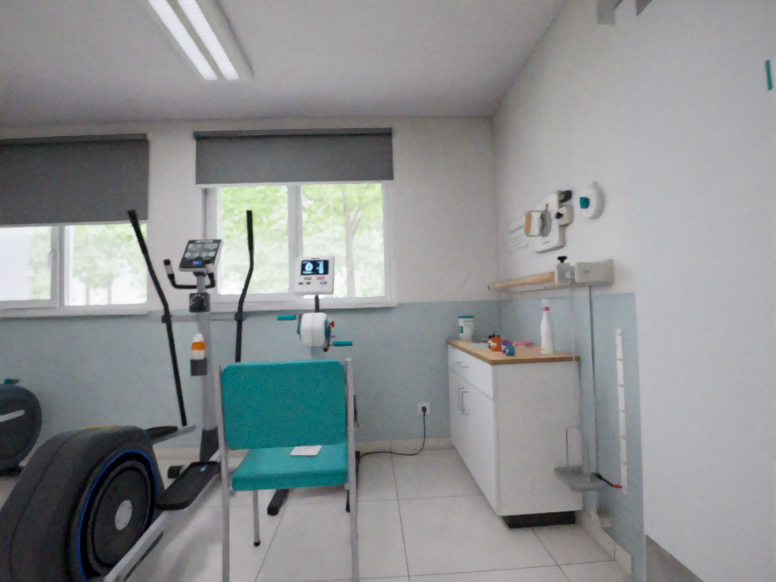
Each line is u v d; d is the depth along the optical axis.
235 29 1.886
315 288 2.233
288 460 1.421
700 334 1.018
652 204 1.185
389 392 2.763
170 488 1.558
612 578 1.381
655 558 1.190
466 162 2.852
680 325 1.088
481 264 2.826
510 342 1.815
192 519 1.883
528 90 2.204
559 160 1.880
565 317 1.872
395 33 1.961
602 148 1.527
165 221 2.748
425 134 2.848
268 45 2.018
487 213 2.843
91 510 1.128
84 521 1.097
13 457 2.270
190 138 2.779
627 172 1.382
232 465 2.386
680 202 1.073
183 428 2.228
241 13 1.782
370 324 2.777
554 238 1.899
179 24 1.748
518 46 2.082
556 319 1.965
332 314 2.769
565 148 1.817
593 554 1.524
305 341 2.136
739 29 0.864
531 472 1.722
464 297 2.811
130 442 1.364
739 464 0.905
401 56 2.151
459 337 2.655
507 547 1.600
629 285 1.394
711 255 0.977
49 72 2.133
